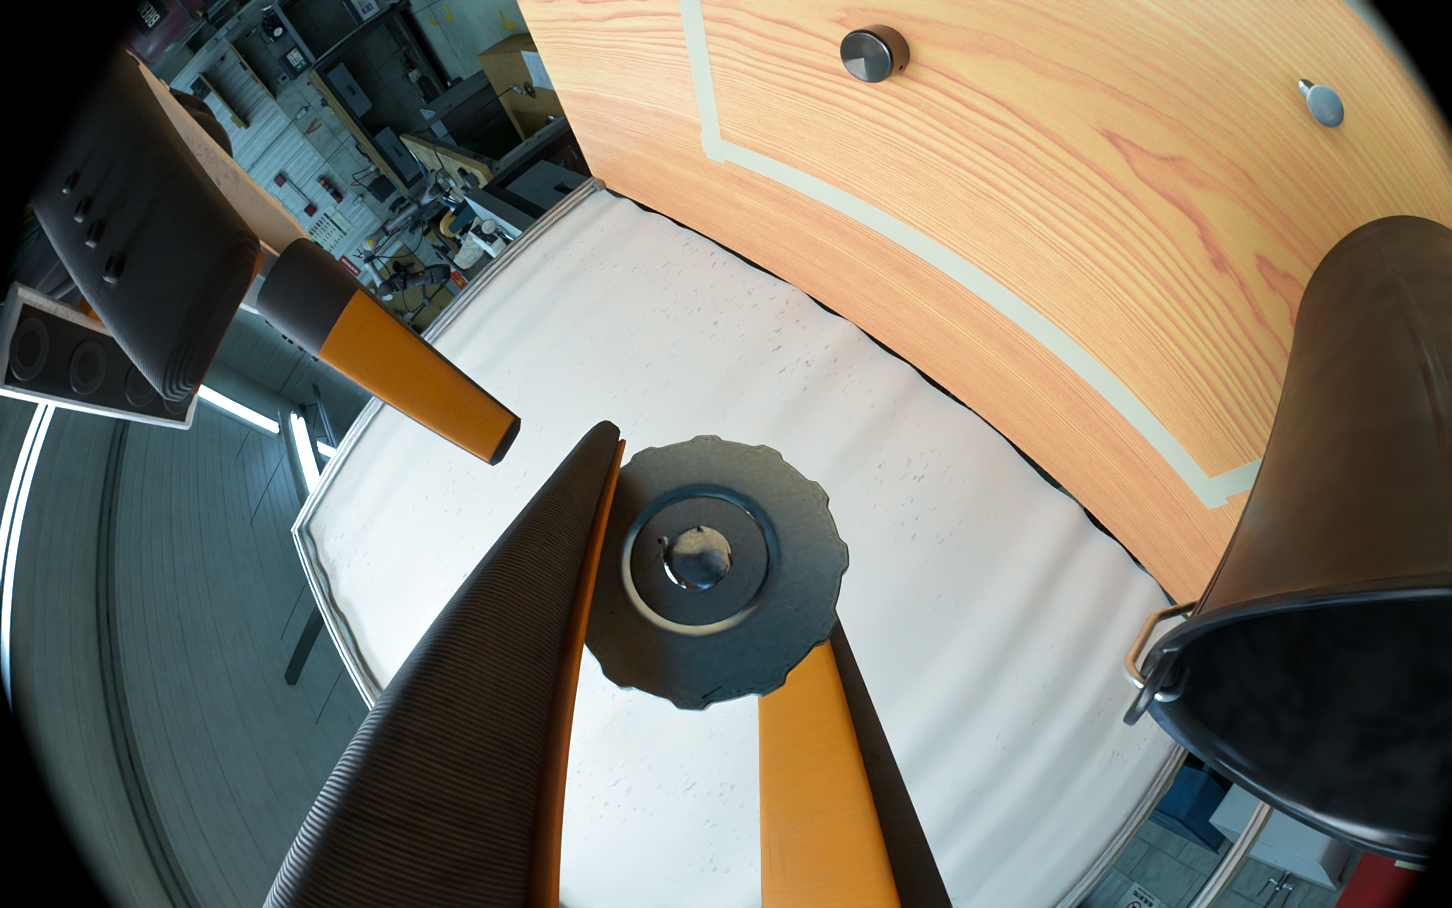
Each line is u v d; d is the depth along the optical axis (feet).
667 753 1.518
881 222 1.286
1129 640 1.439
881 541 1.672
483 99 5.150
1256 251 0.424
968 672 1.509
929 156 0.939
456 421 0.297
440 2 3.763
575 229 2.321
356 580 1.797
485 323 2.145
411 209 4.183
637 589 0.172
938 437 1.776
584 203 2.354
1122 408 1.092
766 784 0.175
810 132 1.128
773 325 1.949
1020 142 0.718
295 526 1.834
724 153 1.464
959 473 1.719
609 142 1.853
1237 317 0.565
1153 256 0.671
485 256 3.609
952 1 0.500
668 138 1.570
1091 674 1.443
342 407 11.668
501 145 6.206
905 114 0.866
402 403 0.284
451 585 1.763
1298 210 0.273
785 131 1.184
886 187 1.141
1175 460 1.021
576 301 2.110
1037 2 0.387
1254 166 0.307
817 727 0.178
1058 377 1.240
